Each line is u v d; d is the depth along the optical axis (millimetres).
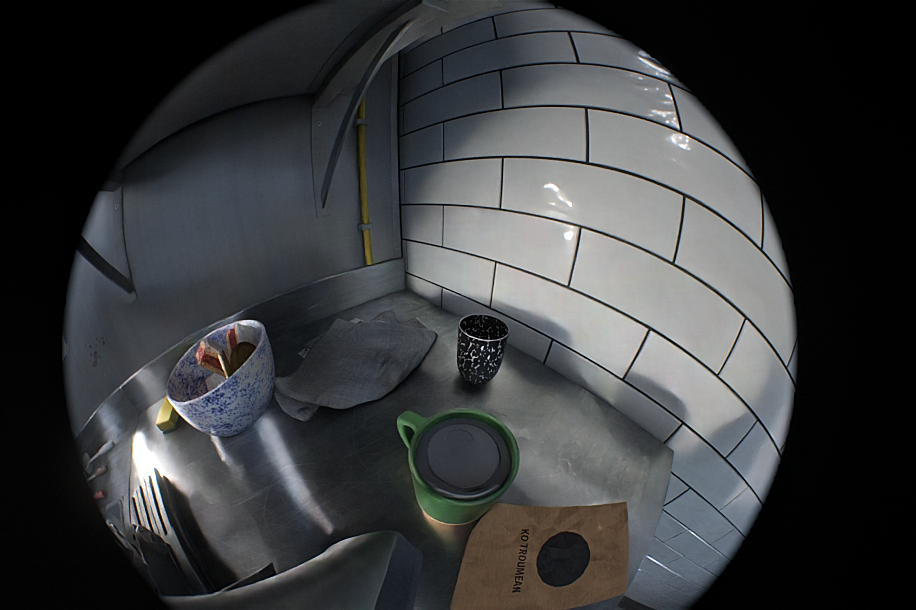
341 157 371
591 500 190
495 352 299
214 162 188
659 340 214
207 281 311
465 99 248
